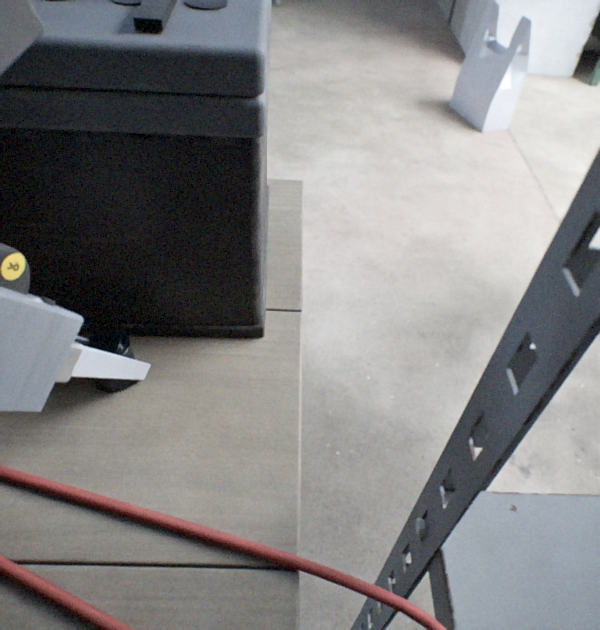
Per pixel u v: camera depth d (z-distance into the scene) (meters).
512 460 1.300
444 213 2.029
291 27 3.383
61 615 0.234
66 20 0.228
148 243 0.294
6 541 0.254
